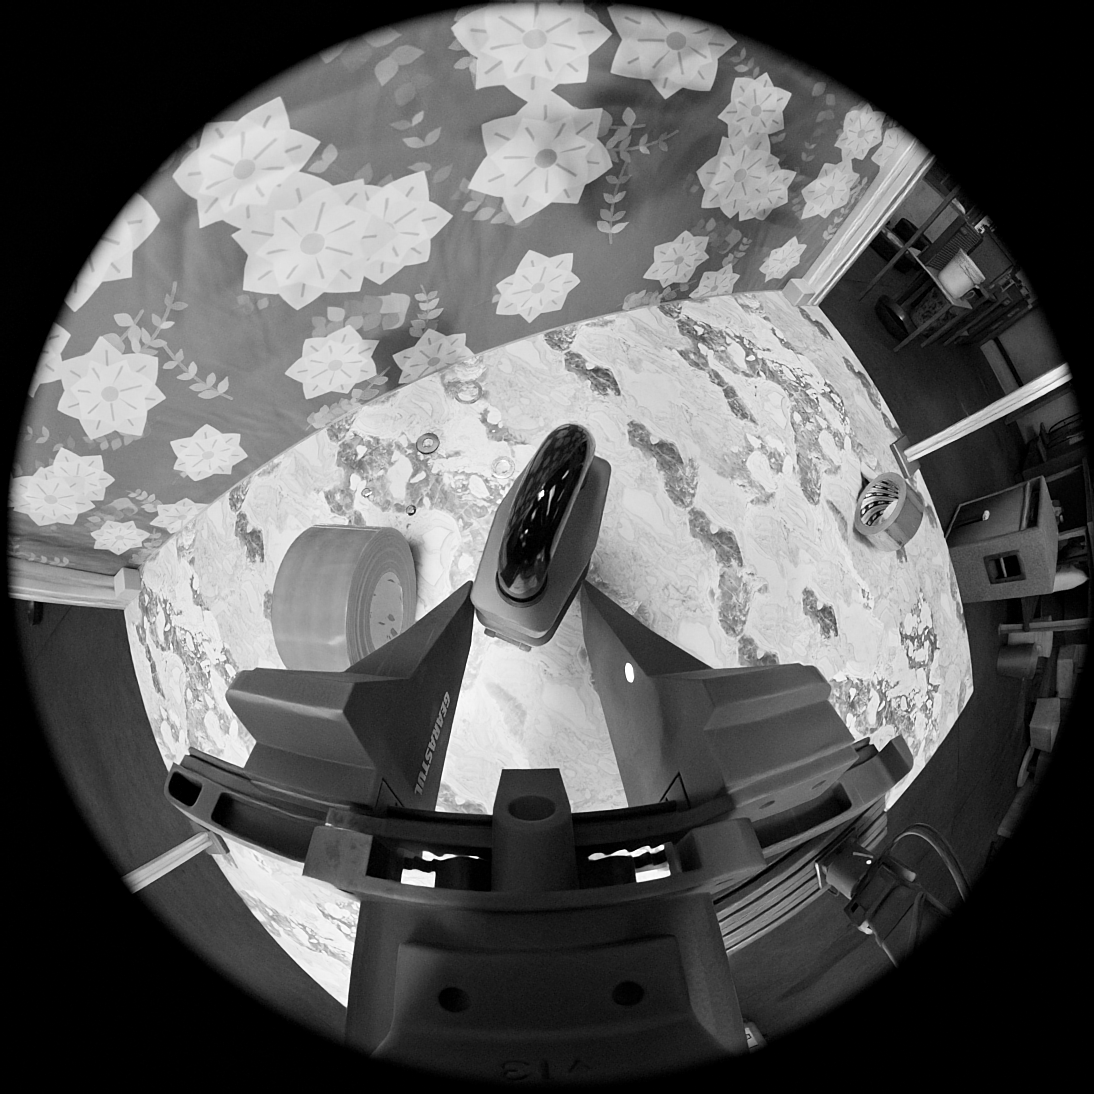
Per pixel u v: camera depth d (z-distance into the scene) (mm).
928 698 318
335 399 317
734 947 215
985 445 1390
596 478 108
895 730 310
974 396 1490
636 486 349
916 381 1388
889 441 387
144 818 710
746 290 408
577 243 260
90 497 159
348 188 128
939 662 328
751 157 171
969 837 816
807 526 352
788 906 227
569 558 100
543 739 304
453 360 358
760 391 381
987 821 824
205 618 302
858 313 1444
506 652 317
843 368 404
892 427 393
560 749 302
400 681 64
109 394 118
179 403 186
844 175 174
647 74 92
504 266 260
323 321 223
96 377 97
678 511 347
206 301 134
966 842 809
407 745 65
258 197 96
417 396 358
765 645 326
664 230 267
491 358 369
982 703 1030
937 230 1363
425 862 52
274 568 318
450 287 259
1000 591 789
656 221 252
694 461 357
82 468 132
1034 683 1055
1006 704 1025
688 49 65
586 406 363
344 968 211
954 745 985
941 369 1471
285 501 332
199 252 99
